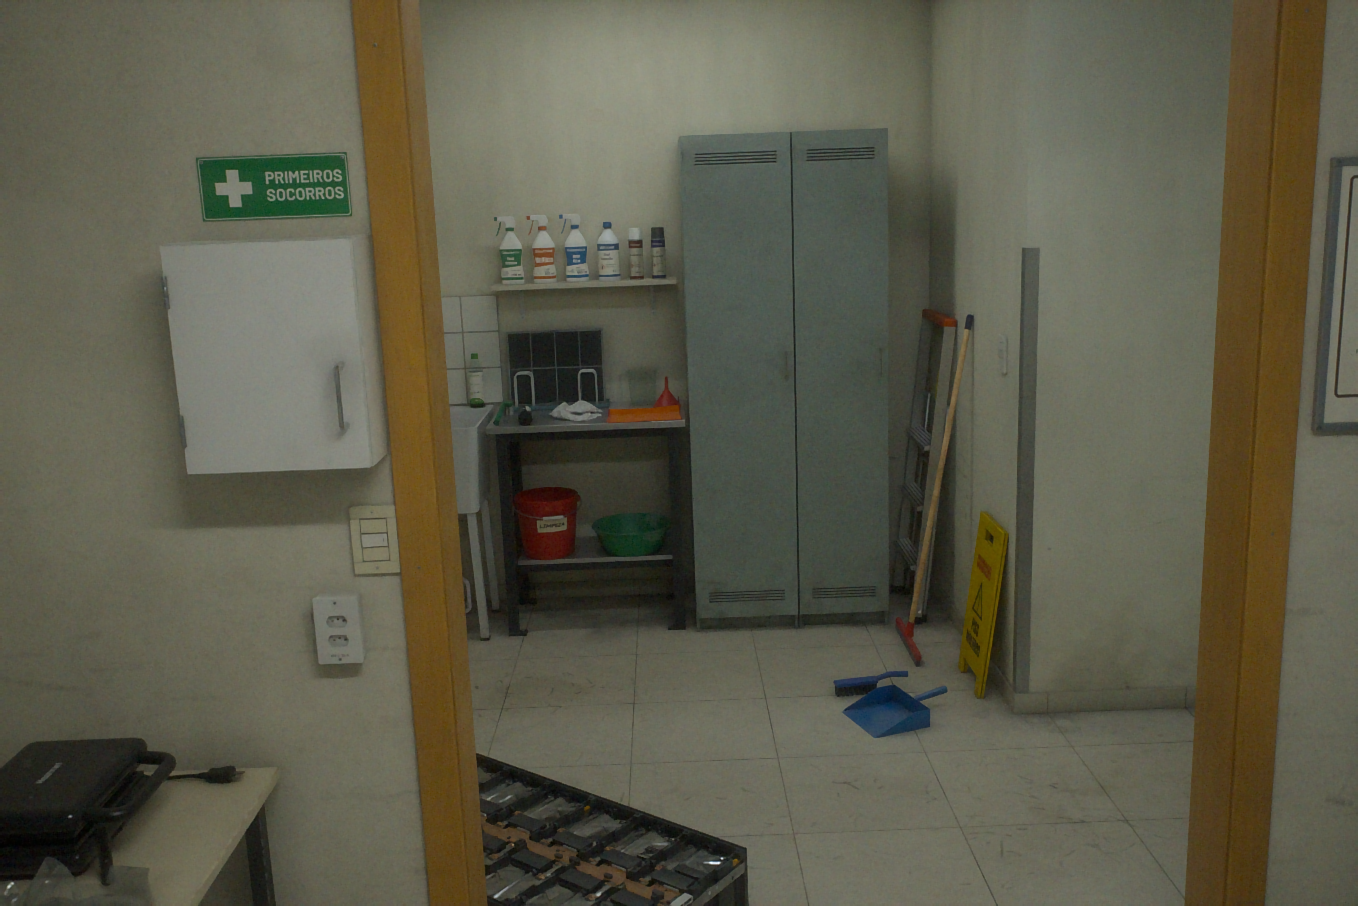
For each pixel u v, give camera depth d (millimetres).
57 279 1988
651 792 3561
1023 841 3225
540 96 4875
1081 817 3334
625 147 4920
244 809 1998
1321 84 1941
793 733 3909
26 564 2086
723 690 4263
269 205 1966
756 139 4431
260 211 1968
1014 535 3931
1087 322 3733
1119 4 3544
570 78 4862
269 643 2121
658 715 4080
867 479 4697
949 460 4805
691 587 5297
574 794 3263
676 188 4956
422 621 2104
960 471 4630
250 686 2137
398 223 1965
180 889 1770
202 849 1878
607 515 5234
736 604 4794
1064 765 3631
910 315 5074
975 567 4266
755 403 4630
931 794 3489
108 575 2092
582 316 5058
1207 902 2308
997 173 3966
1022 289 3733
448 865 2200
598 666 4520
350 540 2085
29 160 1949
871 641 4665
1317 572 2120
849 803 3456
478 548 4749
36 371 2019
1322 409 2046
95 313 2001
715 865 2914
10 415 2033
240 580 2097
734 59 4856
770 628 4842
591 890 2821
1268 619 2123
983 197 4149
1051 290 3712
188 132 1944
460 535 5244
